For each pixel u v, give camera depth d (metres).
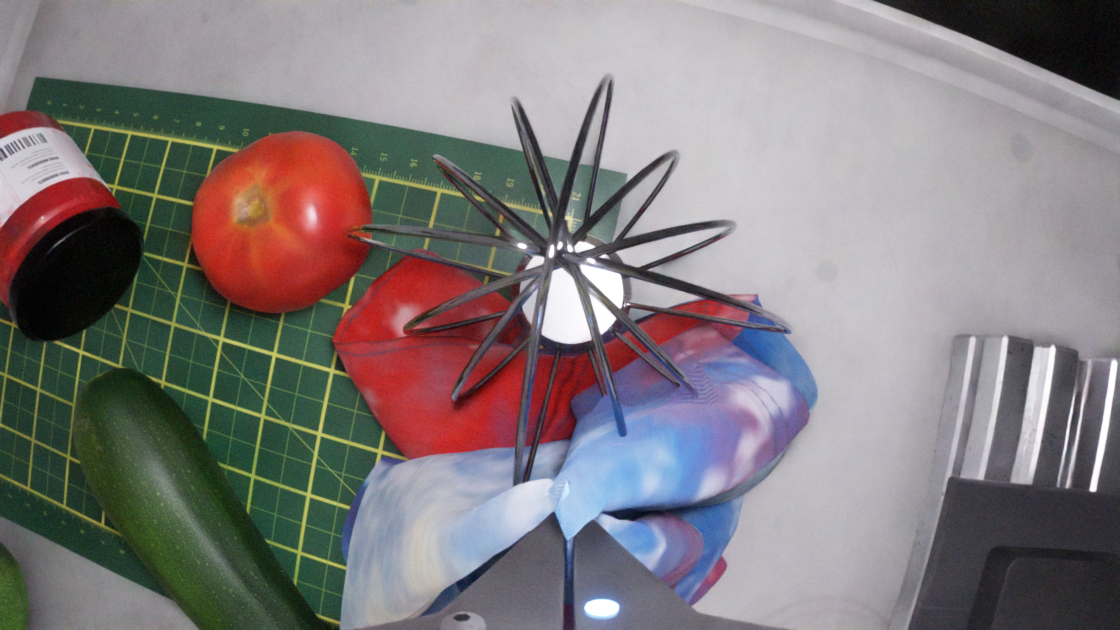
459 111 0.262
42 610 0.261
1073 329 0.248
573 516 0.117
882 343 0.251
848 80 0.256
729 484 0.154
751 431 0.157
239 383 0.258
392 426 0.233
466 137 0.261
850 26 0.249
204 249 0.207
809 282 0.254
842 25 0.251
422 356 0.231
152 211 0.263
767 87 0.258
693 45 0.260
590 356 0.222
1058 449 0.207
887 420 0.250
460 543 0.148
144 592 0.259
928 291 0.251
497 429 0.242
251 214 0.208
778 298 0.254
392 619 0.193
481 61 0.263
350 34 0.266
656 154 0.258
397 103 0.263
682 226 0.133
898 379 0.251
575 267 0.115
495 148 0.258
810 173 0.256
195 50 0.269
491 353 0.236
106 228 0.219
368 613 0.199
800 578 0.249
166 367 0.260
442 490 0.189
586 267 0.225
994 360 0.215
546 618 0.087
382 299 0.247
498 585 0.097
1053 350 0.209
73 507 0.259
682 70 0.259
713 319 0.200
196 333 0.260
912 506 0.248
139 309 0.261
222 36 0.268
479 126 0.261
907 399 0.250
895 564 0.247
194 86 0.268
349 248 0.216
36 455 0.261
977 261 0.251
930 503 0.240
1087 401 0.220
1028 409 0.215
